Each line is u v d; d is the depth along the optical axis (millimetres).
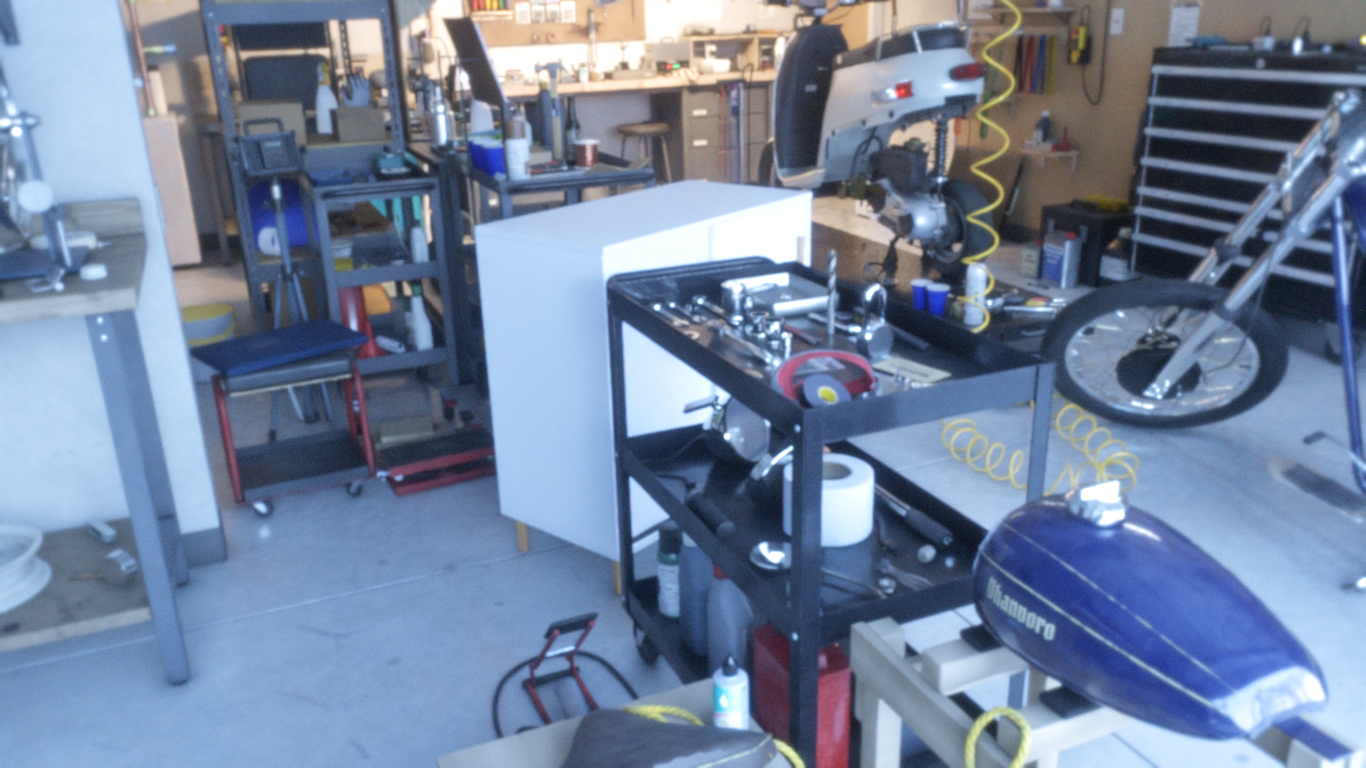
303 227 4117
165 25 6106
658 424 2561
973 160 6230
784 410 1442
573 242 2304
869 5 7012
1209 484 3053
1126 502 1194
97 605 2213
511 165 3082
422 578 2676
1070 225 5174
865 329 1723
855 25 7223
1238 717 1004
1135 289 2999
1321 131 2532
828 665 1650
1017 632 1186
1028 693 1584
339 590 2632
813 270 2121
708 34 7416
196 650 2402
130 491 2112
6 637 2109
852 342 1819
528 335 2489
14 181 2214
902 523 1873
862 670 1405
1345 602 2452
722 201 2726
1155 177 4533
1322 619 2389
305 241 4135
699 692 1464
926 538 1804
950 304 4224
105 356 2020
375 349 3614
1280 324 4472
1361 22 4113
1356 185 2502
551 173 3439
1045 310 4071
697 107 6941
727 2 7401
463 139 4142
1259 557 2655
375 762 2025
